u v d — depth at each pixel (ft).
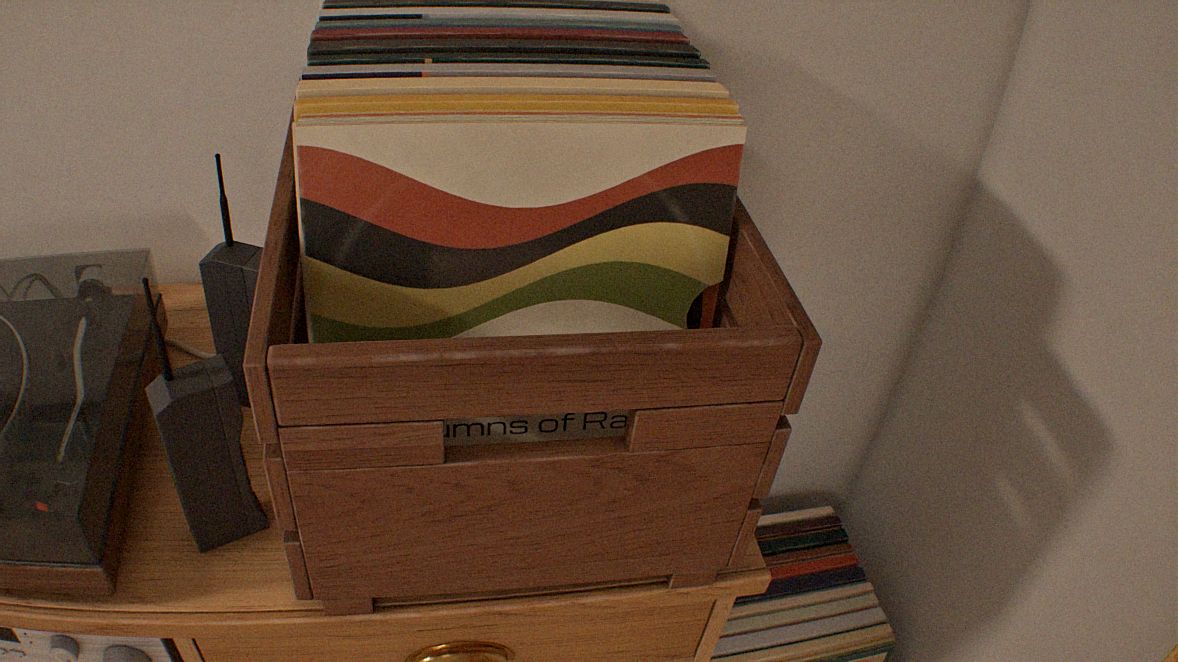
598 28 2.447
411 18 2.395
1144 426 2.670
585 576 2.273
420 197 1.999
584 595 2.351
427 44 2.213
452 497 1.979
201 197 3.002
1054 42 2.997
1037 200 3.225
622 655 2.737
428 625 2.285
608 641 2.661
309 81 2.006
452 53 2.198
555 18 2.477
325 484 1.882
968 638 3.723
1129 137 2.660
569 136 1.993
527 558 2.177
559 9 2.531
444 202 2.017
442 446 1.870
